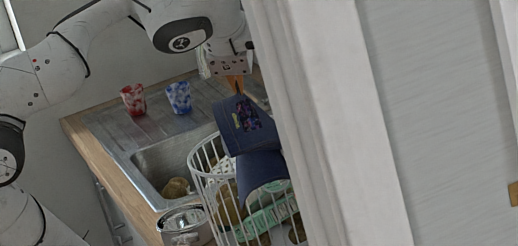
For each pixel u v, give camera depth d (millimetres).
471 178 1395
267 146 2719
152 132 3974
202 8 2456
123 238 4218
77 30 2489
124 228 4102
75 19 2503
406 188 1373
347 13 1282
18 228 2528
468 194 1399
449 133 1373
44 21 4198
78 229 4413
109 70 4306
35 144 4291
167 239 3179
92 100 4314
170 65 4368
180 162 3897
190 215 3280
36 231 2546
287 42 1292
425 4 1326
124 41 4297
